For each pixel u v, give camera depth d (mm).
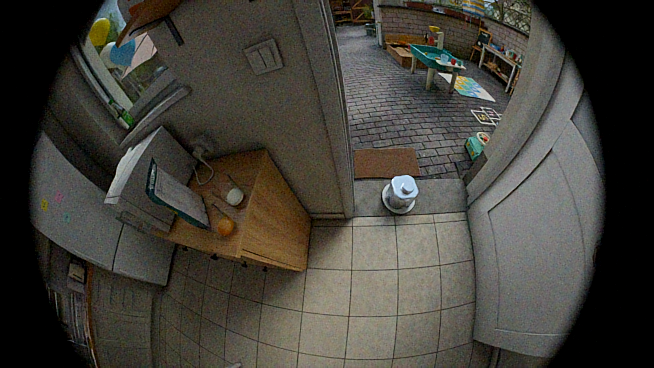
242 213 481
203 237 470
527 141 358
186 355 770
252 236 518
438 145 1301
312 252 1109
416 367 554
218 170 616
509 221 507
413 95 1749
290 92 415
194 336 881
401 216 1088
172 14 150
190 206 424
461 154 1196
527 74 217
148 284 979
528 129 329
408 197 965
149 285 987
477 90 1629
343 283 963
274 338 845
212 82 370
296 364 728
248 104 450
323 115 479
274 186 688
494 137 640
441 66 1370
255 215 543
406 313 773
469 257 808
